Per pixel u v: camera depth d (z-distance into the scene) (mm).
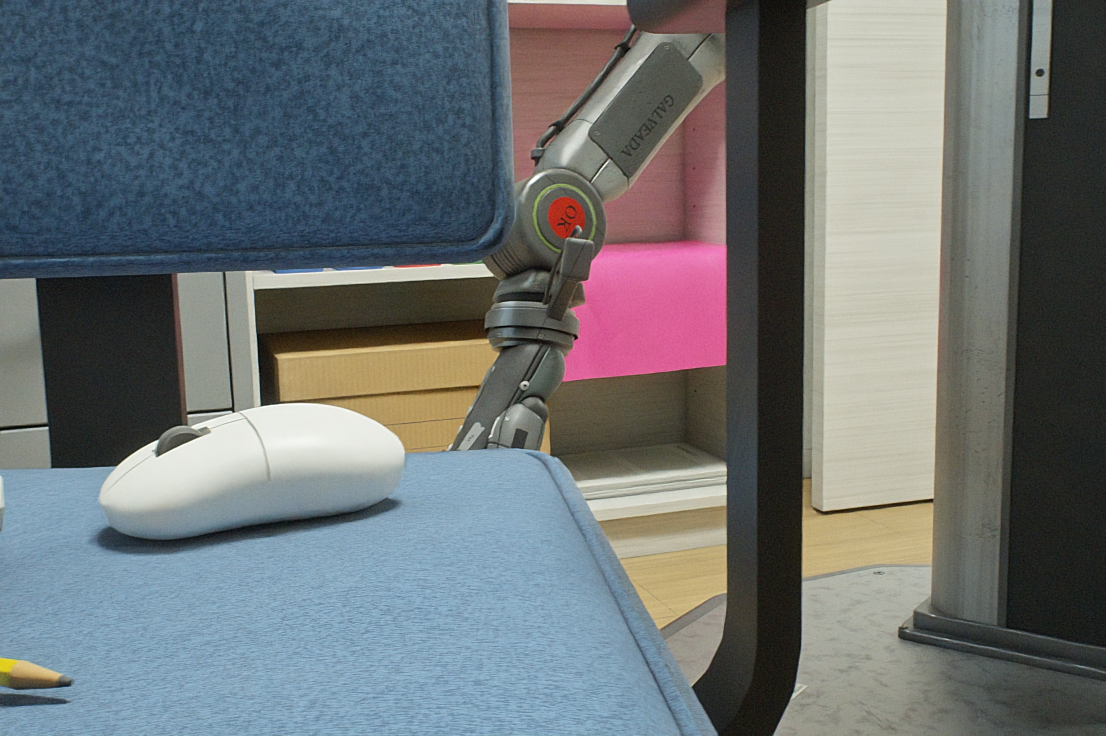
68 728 287
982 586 838
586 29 2022
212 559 410
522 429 795
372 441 454
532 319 822
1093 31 747
